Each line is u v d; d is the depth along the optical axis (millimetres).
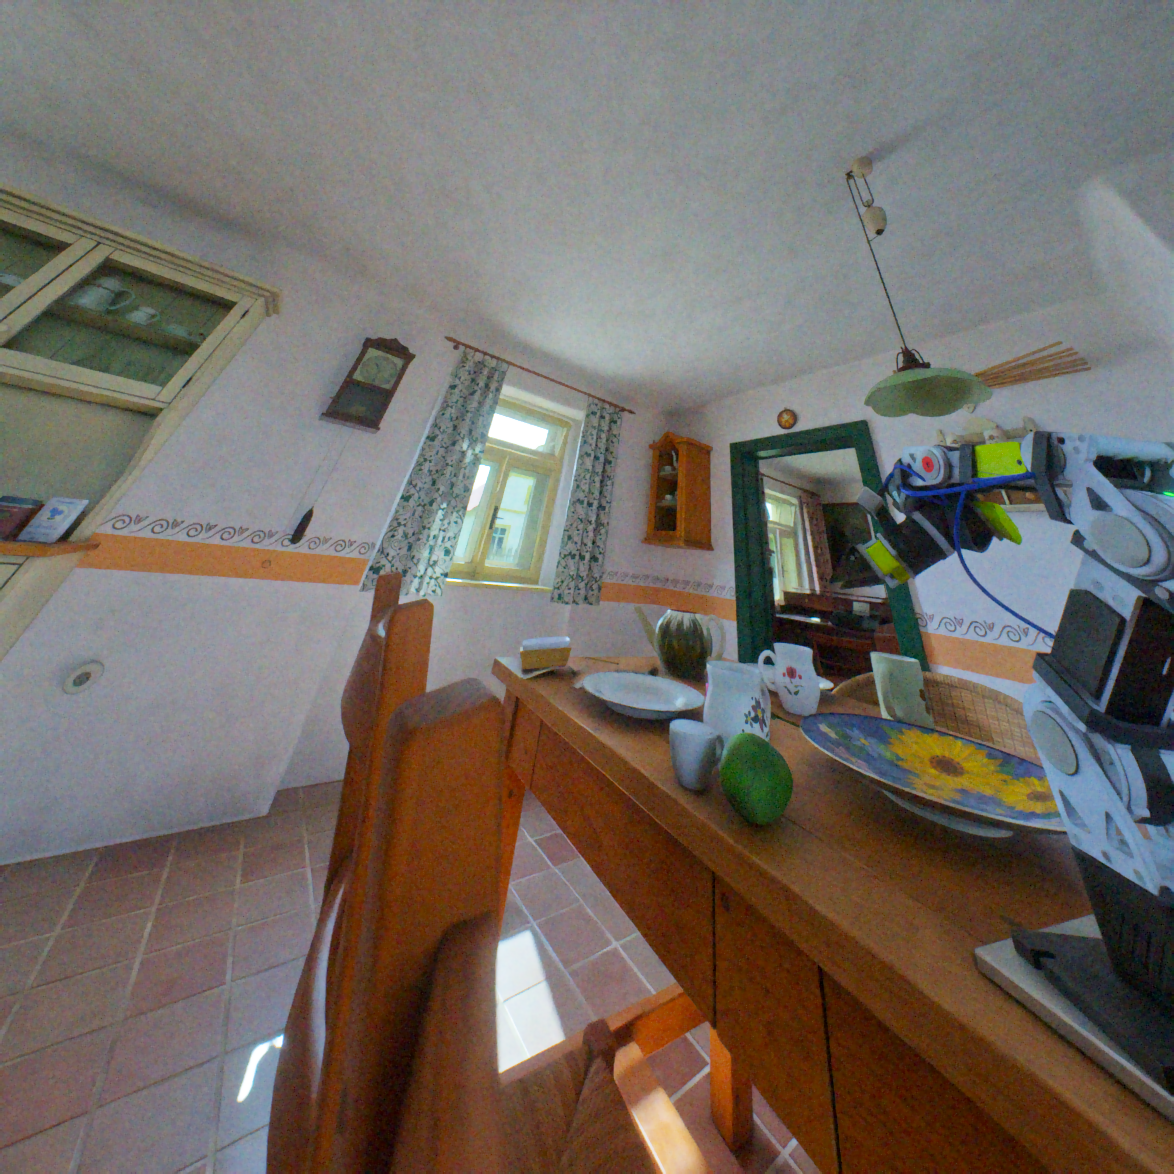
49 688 1347
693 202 1671
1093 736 308
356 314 2413
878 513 534
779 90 1257
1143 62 1094
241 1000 935
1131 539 288
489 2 1139
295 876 1283
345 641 1990
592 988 1059
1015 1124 224
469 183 1714
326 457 2063
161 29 1302
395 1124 90
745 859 379
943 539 478
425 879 107
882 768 571
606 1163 411
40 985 915
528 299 2442
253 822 1490
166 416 1572
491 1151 67
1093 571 319
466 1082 75
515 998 1013
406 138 1555
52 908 1089
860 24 1090
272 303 2023
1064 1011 252
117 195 1913
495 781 123
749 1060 352
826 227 1709
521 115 1422
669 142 1450
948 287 1946
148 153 1765
